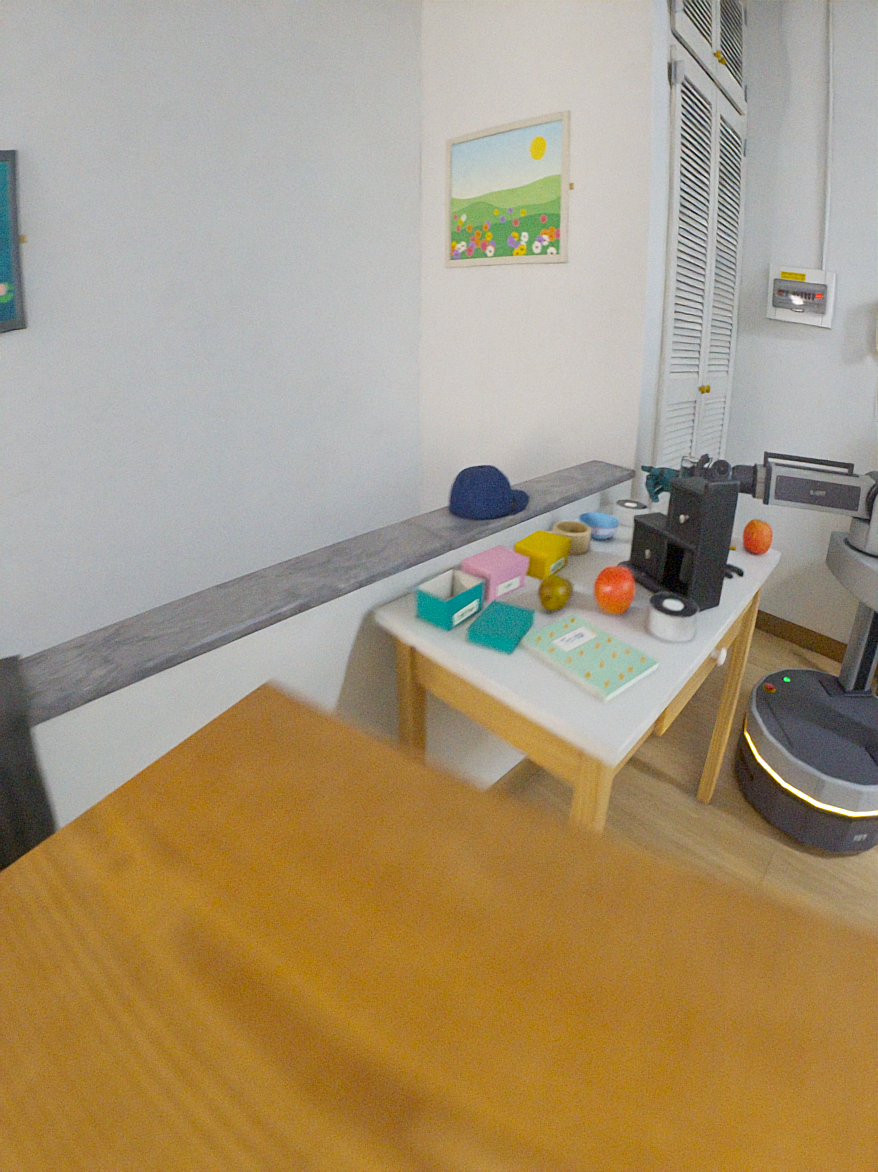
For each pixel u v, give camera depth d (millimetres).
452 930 236
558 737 852
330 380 2134
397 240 2177
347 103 1823
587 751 760
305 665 1019
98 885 237
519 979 214
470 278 2121
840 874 1334
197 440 1798
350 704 1127
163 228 1508
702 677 1082
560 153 1684
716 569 1052
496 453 2251
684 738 1927
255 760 330
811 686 1716
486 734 1536
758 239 2167
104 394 1522
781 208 2047
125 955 207
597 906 245
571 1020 197
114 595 1700
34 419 1378
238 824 284
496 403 2188
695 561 1020
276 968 214
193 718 866
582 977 213
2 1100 140
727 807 1619
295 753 338
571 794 1712
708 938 223
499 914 243
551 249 1820
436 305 2289
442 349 2327
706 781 1621
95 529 1603
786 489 1385
